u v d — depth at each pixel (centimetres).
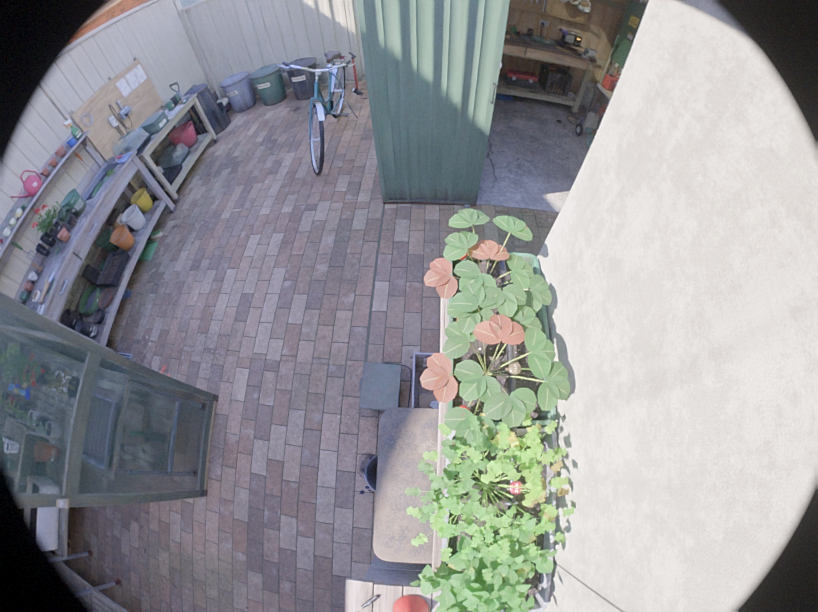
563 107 330.1
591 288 49.4
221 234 245.0
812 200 9.4
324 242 234.0
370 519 154.0
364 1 101.2
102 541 127.2
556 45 252.8
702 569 15.1
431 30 116.7
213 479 160.7
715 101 16.5
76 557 104.6
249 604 124.3
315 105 218.7
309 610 126.1
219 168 289.6
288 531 149.2
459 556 41.9
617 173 38.1
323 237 236.1
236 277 224.0
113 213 214.9
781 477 10.8
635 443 32.7
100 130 173.0
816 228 9.4
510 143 285.7
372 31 118.6
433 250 227.7
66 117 131.8
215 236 244.2
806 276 10.8
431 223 238.6
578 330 54.3
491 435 50.7
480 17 108.0
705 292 22.7
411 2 103.0
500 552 40.9
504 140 287.9
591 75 302.0
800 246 11.1
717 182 19.2
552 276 68.1
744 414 16.3
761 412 14.4
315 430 176.8
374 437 174.8
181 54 248.5
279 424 178.0
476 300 56.8
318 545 146.1
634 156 33.0
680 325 26.8
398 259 225.1
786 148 10.5
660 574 20.2
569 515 43.3
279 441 173.3
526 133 295.5
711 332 21.8
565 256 60.5
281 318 208.0
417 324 204.0
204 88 269.7
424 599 75.5
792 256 11.9
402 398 184.3
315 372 191.8
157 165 274.0
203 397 166.7
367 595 76.3
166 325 208.1
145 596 113.9
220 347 199.6
